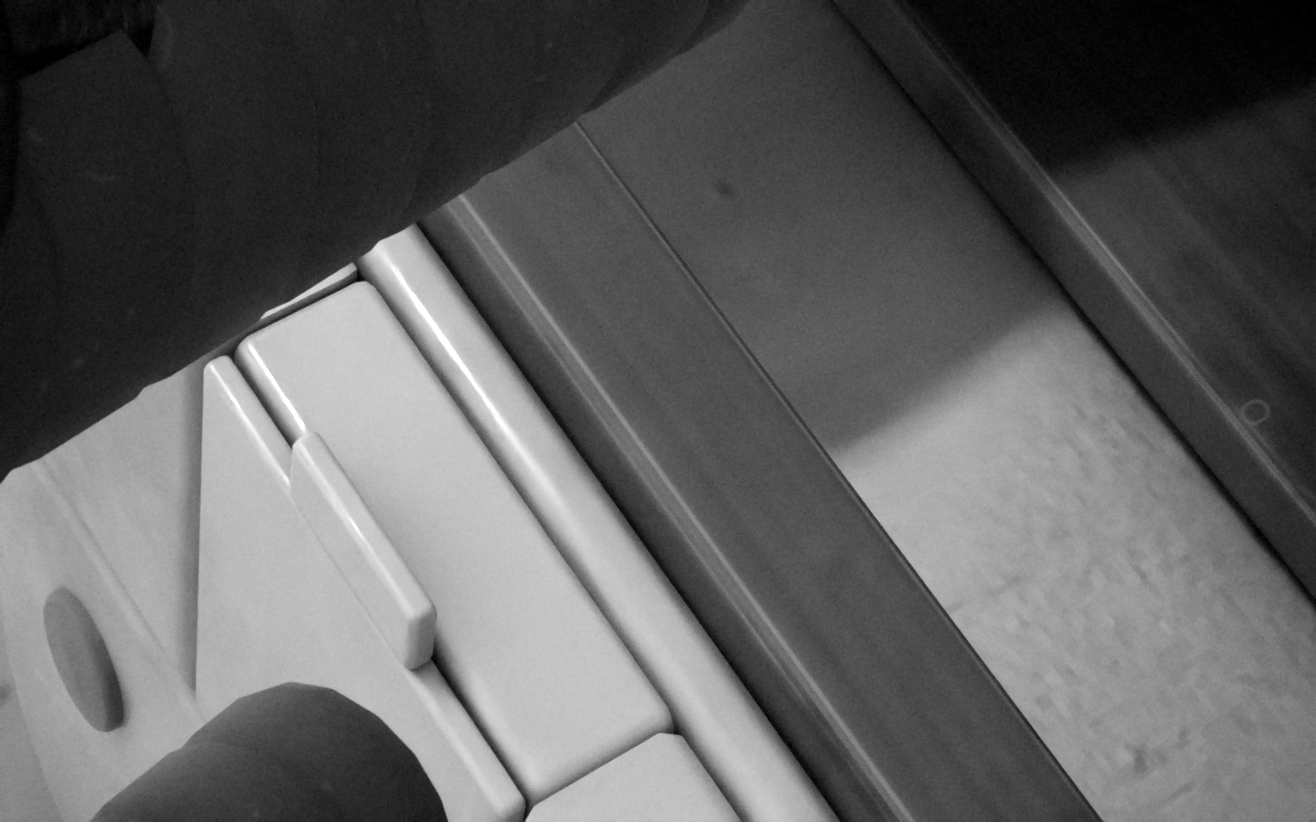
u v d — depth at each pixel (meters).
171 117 0.109
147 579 0.408
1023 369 0.549
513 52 0.122
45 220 0.104
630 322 0.369
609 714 0.351
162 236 0.108
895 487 0.534
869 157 0.568
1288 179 0.554
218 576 0.387
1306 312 0.540
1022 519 0.534
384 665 0.355
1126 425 0.545
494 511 0.362
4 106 0.100
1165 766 0.514
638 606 0.358
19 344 0.103
